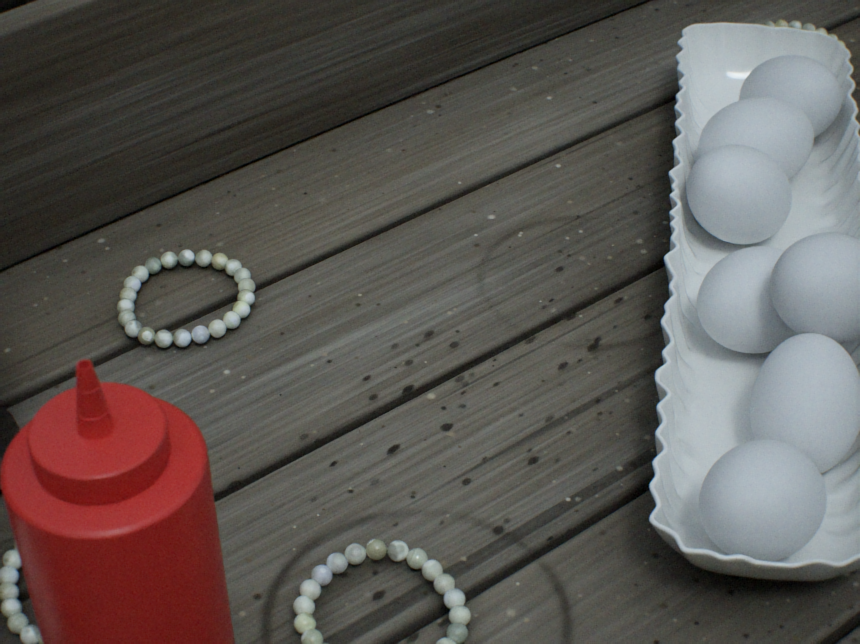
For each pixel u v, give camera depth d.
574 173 0.796
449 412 0.665
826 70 0.769
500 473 0.637
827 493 0.612
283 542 0.610
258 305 0.719
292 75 0.790
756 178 0.702
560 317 0.717
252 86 0.777
